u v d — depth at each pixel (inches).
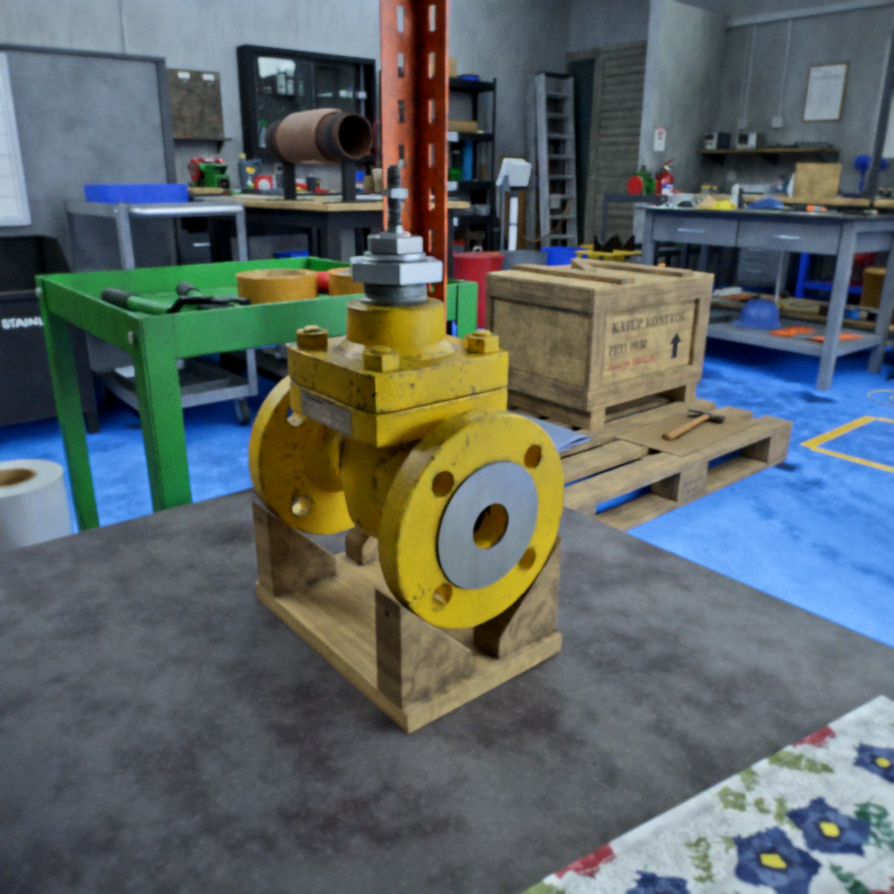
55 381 40.75
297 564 18.77
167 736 14.56
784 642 17.69
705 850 11.89
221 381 114.98
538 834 12.42
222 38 230.24
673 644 17.62
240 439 110.38
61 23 202.14
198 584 20.10
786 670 16.66
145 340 27.70
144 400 28.66
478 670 15.90
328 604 18.34
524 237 322.31
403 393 14.30
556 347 98.40
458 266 190.03
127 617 18.54
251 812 12.81
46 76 112.39
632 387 100.50
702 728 14.88
